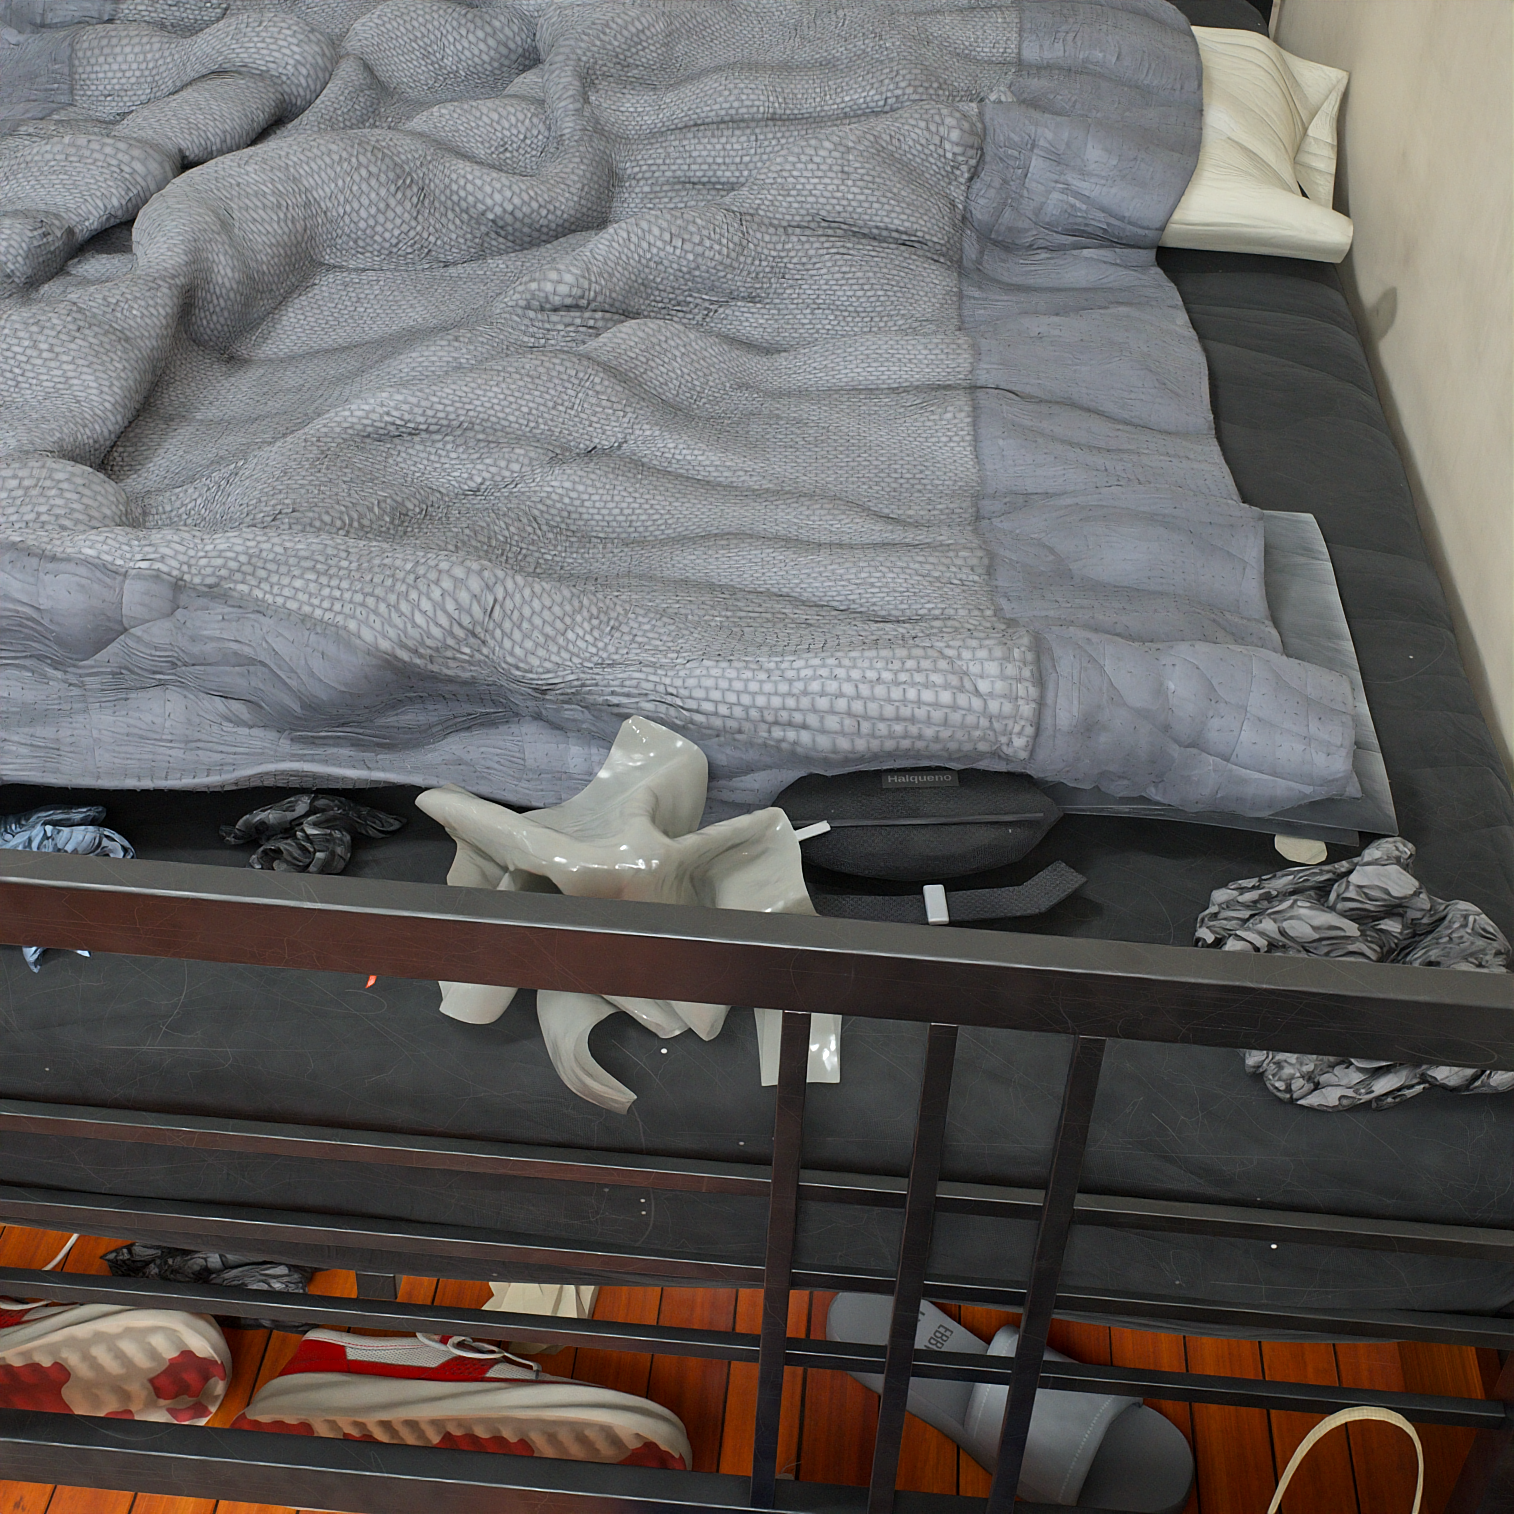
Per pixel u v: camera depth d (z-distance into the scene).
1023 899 1.249
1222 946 1.228
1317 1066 1.164
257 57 2.023
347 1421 1.450
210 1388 1.503
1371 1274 1.189
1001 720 1.242
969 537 1.489
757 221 1.815
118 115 2.050
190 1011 1.187
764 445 1.623
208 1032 1.180
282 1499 1.361
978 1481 1.538
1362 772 1.379
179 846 1.296
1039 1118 1.172
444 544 1.476
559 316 1.729
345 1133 1.170
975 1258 1.201
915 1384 1.568
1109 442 1.667
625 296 1.769
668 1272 1.212
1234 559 1.495
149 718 1.291
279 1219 1.215
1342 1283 1.191
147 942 1.064
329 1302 1.261
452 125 1.907
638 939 1.037
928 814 1.265
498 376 1.580
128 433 1.591
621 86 1.961
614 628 1.297
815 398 1.681
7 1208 1.221
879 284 1.841
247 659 1.292
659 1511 1.337
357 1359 1.513
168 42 2.051
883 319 1.836
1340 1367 1.629
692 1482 1.341
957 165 1.876
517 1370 1.483
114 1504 1.494
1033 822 1.270
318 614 1.285
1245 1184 1.171
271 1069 1.178
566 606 1.293
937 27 1.997
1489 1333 1.190
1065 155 1.897
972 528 1.513
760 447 1.620
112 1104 1.200
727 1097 1.173
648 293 1.793
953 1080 1.178
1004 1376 1.247
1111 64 1.993
